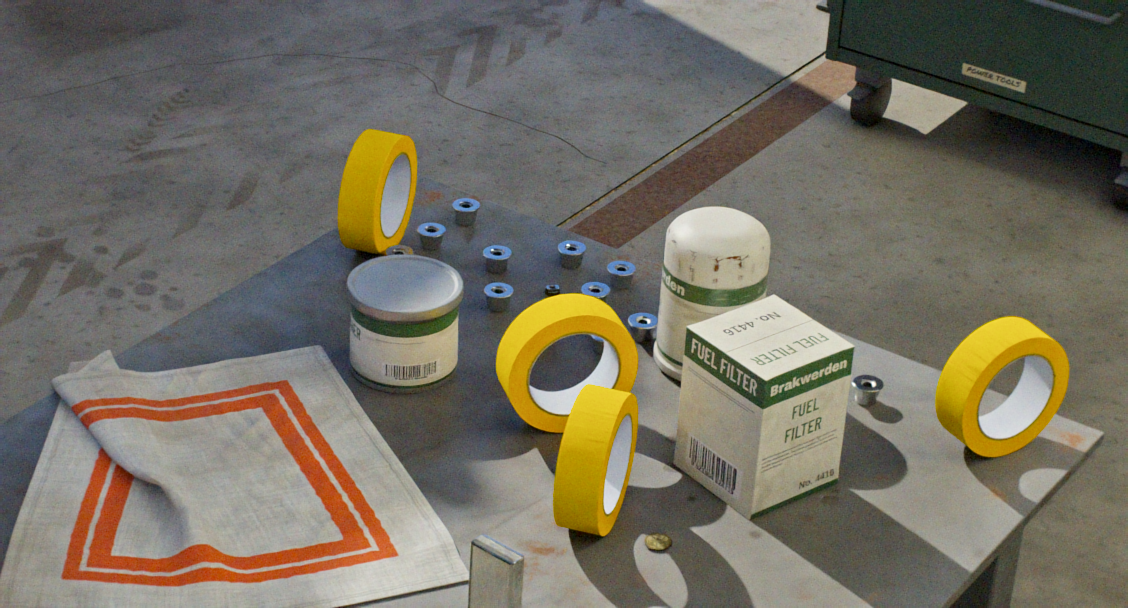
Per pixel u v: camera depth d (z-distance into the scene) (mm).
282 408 1994
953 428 1960
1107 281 3974
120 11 4711
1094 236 4107
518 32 4720
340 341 2094
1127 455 3527
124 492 1881
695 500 1913
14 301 3748
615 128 4375
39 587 1772
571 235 2279
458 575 1810
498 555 1722
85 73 4465
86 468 1906
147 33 4631
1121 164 4152
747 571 1836
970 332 3810
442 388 2037
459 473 1930
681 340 2040
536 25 4753
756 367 1843
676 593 1807
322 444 1952
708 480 1922
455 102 4435
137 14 4703
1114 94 4060
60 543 1820
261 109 4371
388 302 1998
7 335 3661
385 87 4476
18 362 3597
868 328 3805
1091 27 4036
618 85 4533
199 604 1764
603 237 4018
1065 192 4243
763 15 4850
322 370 2048
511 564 1714
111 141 4233
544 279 2205
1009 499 1936
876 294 3899
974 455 1989
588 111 4430
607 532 1861
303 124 4327
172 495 1838
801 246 4026
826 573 1838
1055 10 4062
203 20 4695
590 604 1791
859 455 1980
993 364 1928
